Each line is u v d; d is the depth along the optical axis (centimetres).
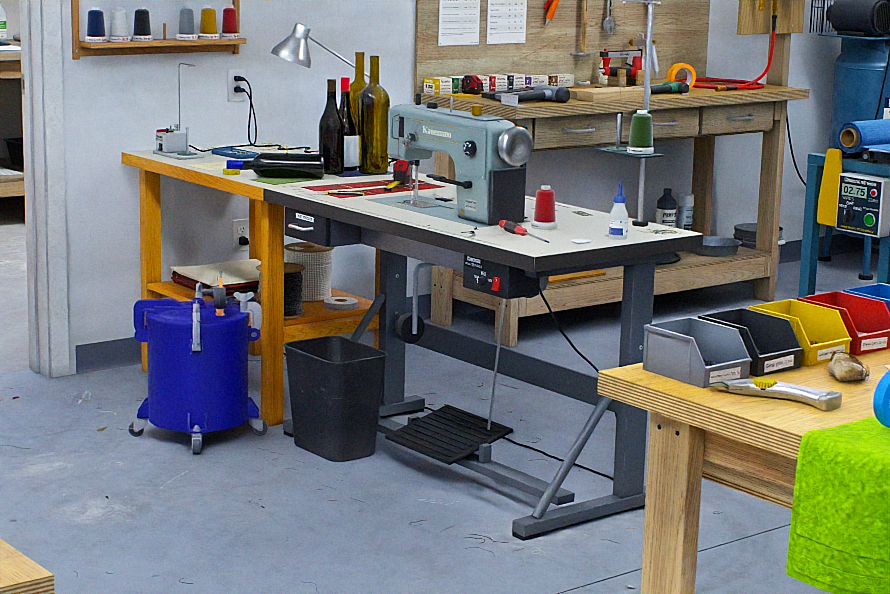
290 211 507.0
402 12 651.2
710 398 265.4
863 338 294.4
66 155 575.6
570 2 700.6
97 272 590.8
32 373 591.8
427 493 480.6
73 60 570.8
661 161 753.2
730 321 292.2
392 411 550.4
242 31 609.2
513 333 643.4
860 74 772.7
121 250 595.0
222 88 608.3
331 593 408.7
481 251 438.8
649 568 284.2
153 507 463.6
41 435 523.5
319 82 633.5
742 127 701.3
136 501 467.9
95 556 427.9
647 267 456.4
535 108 621.7
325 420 503.3
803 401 263.3
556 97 637.5
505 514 465.4
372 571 422.9
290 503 469.6
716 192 779.0
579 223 470.3
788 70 726.4
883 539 238.2
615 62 722.4
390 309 542.9
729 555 439.8
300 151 594.7
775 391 265.7
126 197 592.5
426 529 452.6
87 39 566.3
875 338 296.4
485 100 639.3
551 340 656.6
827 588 245.2
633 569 428.7
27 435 523.1
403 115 487.3
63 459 501.5
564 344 651.0
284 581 415.2
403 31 653.1
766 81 732.1
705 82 728.5
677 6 739.2
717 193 779.5
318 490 480.6
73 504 464.3
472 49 673.2
